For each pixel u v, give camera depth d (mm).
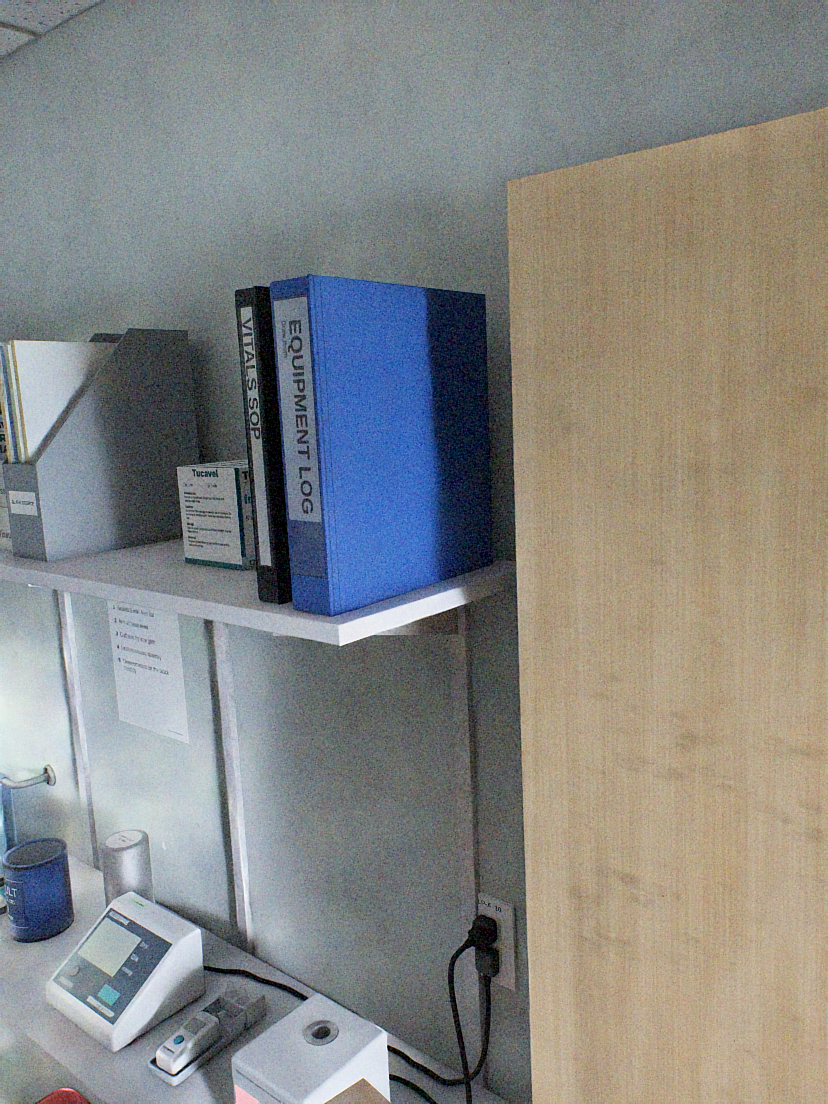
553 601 806
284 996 1395
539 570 810
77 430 1193
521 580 824
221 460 1368
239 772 1464
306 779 1359
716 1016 774
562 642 807
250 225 1243
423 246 1059
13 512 1213
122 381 1237
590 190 723
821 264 629
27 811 2003
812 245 631
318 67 1119
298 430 791
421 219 1055
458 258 1030
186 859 1612
